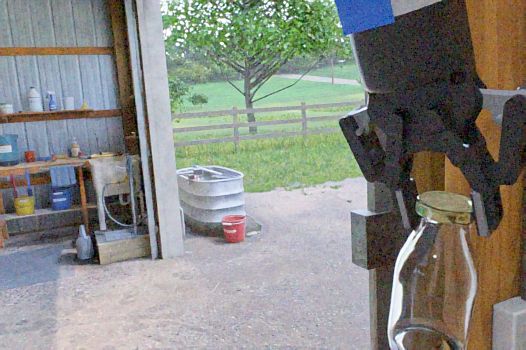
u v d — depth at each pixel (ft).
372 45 0.900
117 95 17.931
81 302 10.355
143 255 13.320
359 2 0.873
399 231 3.106
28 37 16.380
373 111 1.071
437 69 0.868
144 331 8.774
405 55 0.869
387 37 0.870
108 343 8.398
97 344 8.388
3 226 16.336
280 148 43.551
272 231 15.172
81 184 16.148
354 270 11.198
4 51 16.006
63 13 16.758
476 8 1.280
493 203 0.982
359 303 9.367
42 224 17.360
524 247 1.454
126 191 14.764
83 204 16.262
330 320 8.718
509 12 1.339
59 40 16.813
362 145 1.140
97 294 10.763
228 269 11.851
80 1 16.948
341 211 17.317
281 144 43.408
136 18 12.103
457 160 0.958
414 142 1.033
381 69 0.910
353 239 3.133
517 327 1.408
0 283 11.916
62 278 12.016
